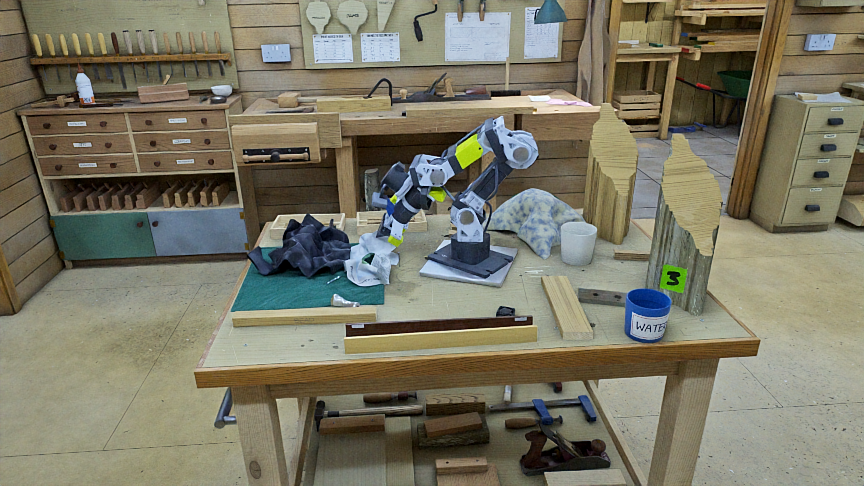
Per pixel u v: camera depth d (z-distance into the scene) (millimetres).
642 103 6090
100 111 2966
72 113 2960
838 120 3259
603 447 1561
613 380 2305
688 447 1311
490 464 1567
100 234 3223
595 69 3223
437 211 3150
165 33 3048
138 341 2622
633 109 5702
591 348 1131
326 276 1428
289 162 2685
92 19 3057
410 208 1409
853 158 3703
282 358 1120
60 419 2155
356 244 1600
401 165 1387
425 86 3341
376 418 1685
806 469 1872
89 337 2660
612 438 1737
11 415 2181
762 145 3608
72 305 2932
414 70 3296
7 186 2863
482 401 1761
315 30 3155
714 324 1201
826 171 3399
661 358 1149
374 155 3477
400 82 3317
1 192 2817
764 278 3059
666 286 1254
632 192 1571
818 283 2999
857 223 3560
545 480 1512
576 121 2783
